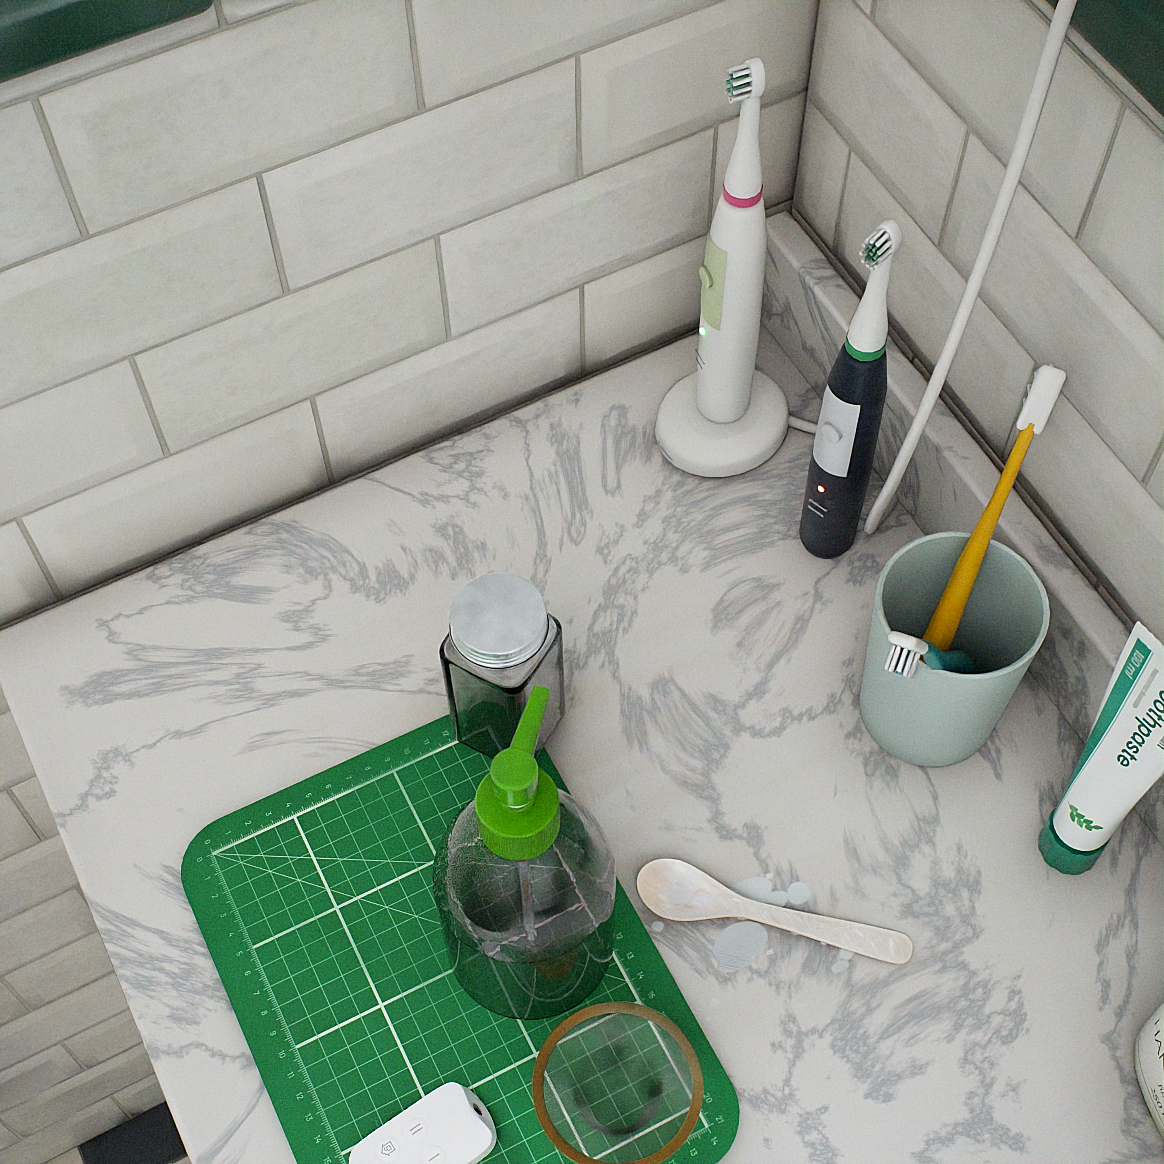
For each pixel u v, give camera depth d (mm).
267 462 852
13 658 834
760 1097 719
